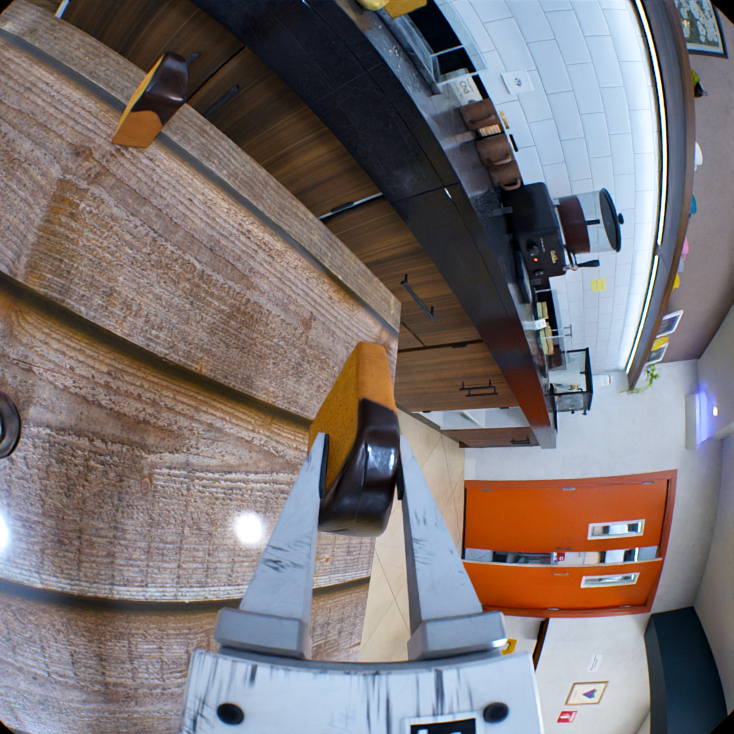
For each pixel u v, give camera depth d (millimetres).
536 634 2410
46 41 88
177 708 180
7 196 131
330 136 473
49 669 94
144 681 169
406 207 573
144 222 255
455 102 683
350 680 53
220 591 279
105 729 96
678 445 2030
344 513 138
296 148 500
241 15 236
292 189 595
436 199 543
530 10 444
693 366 2018
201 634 244
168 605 227
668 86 401
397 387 1638
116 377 232
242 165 356
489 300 807
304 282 441
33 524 145
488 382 1421
